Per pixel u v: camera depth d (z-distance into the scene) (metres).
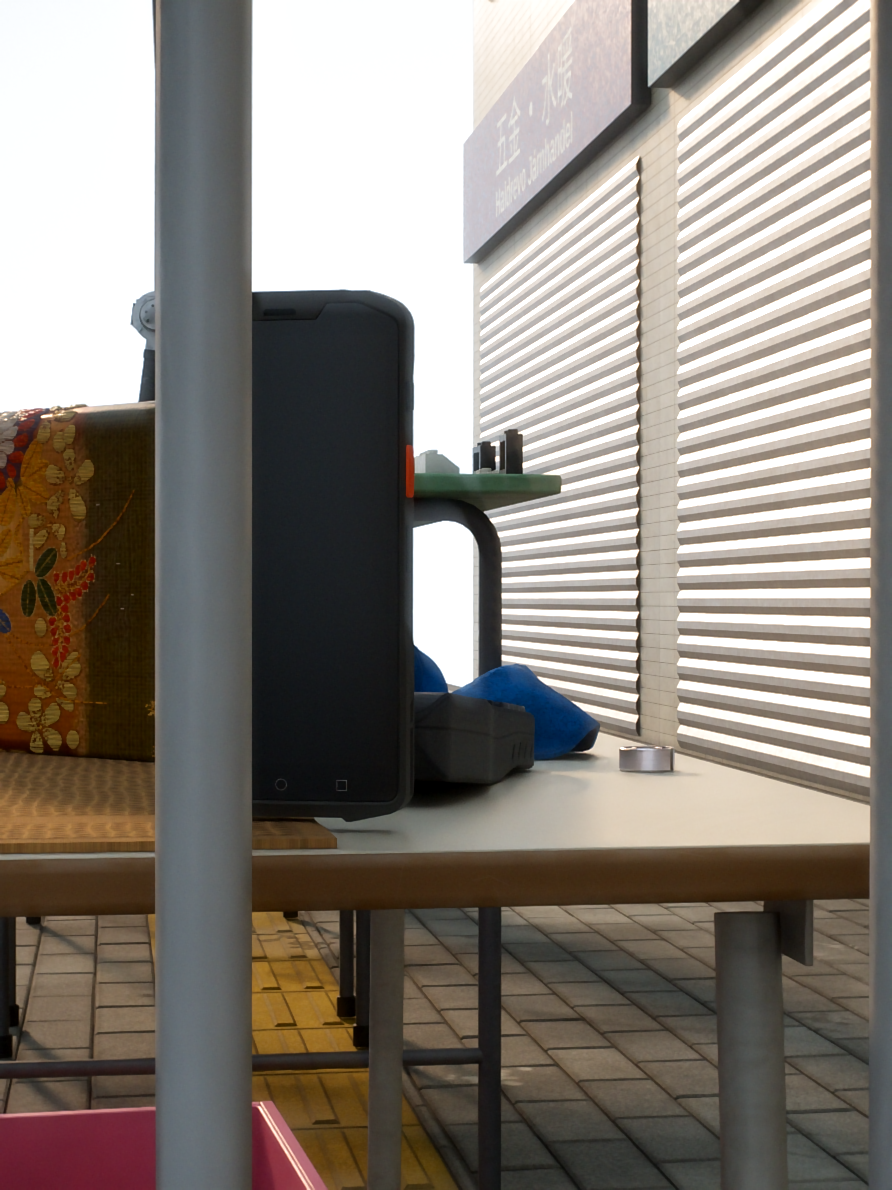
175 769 0.482
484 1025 2.006
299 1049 2.996
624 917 4.252
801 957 0.671
